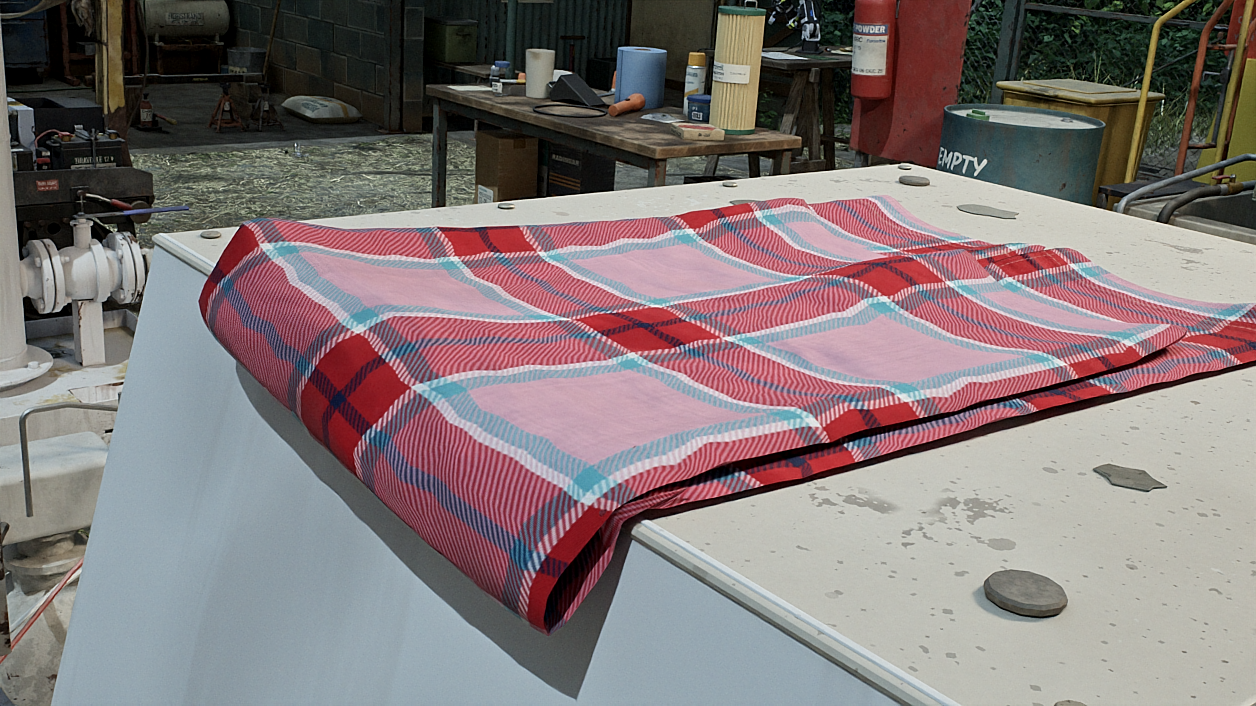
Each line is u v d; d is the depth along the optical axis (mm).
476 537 325
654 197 683
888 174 792
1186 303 530
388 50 8603
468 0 9425
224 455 482
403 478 347
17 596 1971
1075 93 5668
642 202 670
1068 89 5744
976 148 4665
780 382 397
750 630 291
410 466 347
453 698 366
